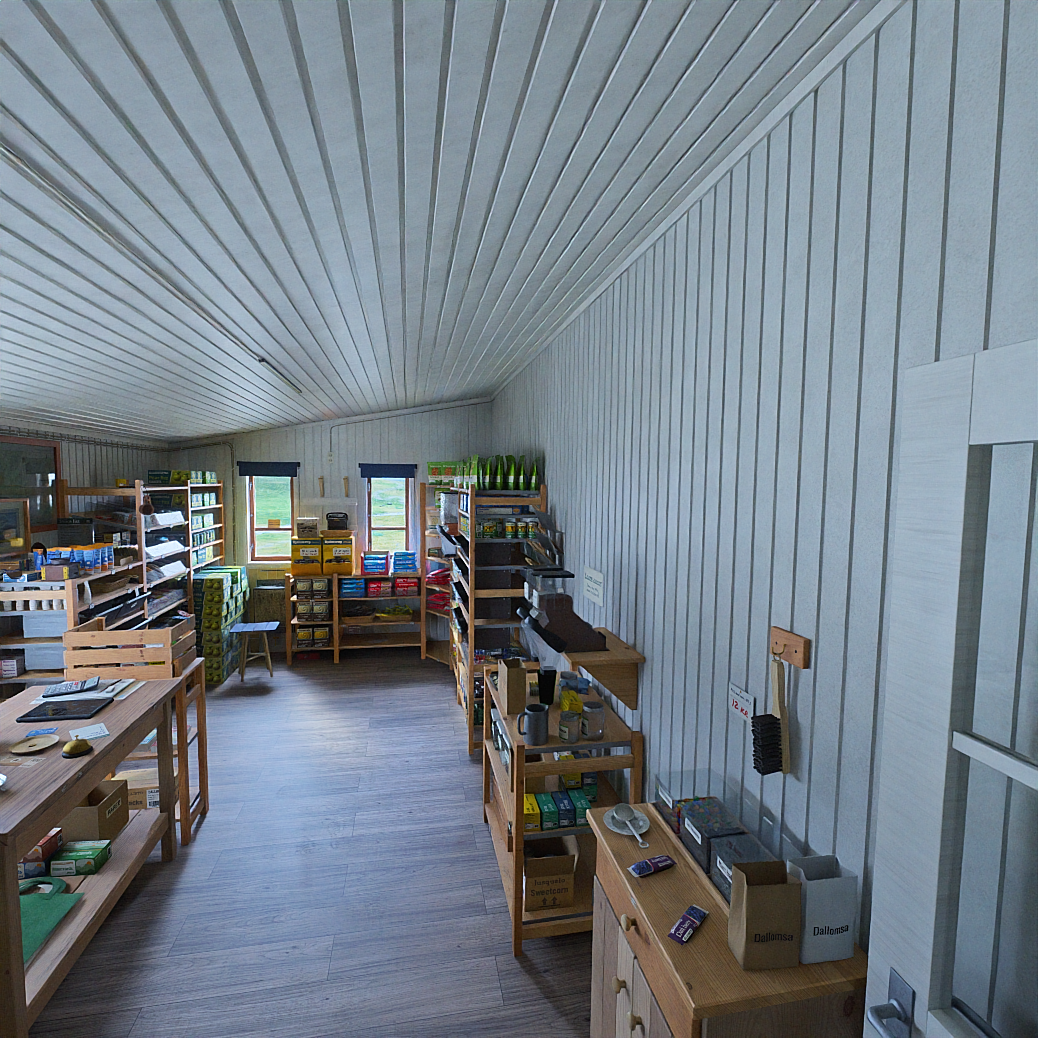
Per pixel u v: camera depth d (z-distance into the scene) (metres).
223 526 5.621
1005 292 0.858
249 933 2.221
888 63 1.065
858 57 1.136
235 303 2.086
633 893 1.265
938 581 0.780
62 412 3.391
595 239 2.056
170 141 1.131
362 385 4.192
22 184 1.185
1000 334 0.866
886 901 0.867
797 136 1.317
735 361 1.572
